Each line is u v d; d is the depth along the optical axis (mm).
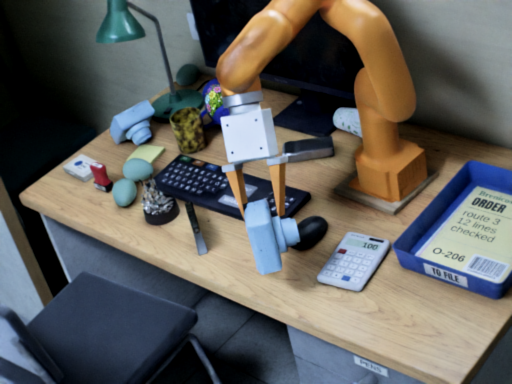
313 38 1975
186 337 2190
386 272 1748
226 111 2266
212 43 2219
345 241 1823
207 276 1847
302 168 2101
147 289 2714
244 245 1908
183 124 2194
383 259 1781
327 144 2109
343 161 2091
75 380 2065
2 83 3289
